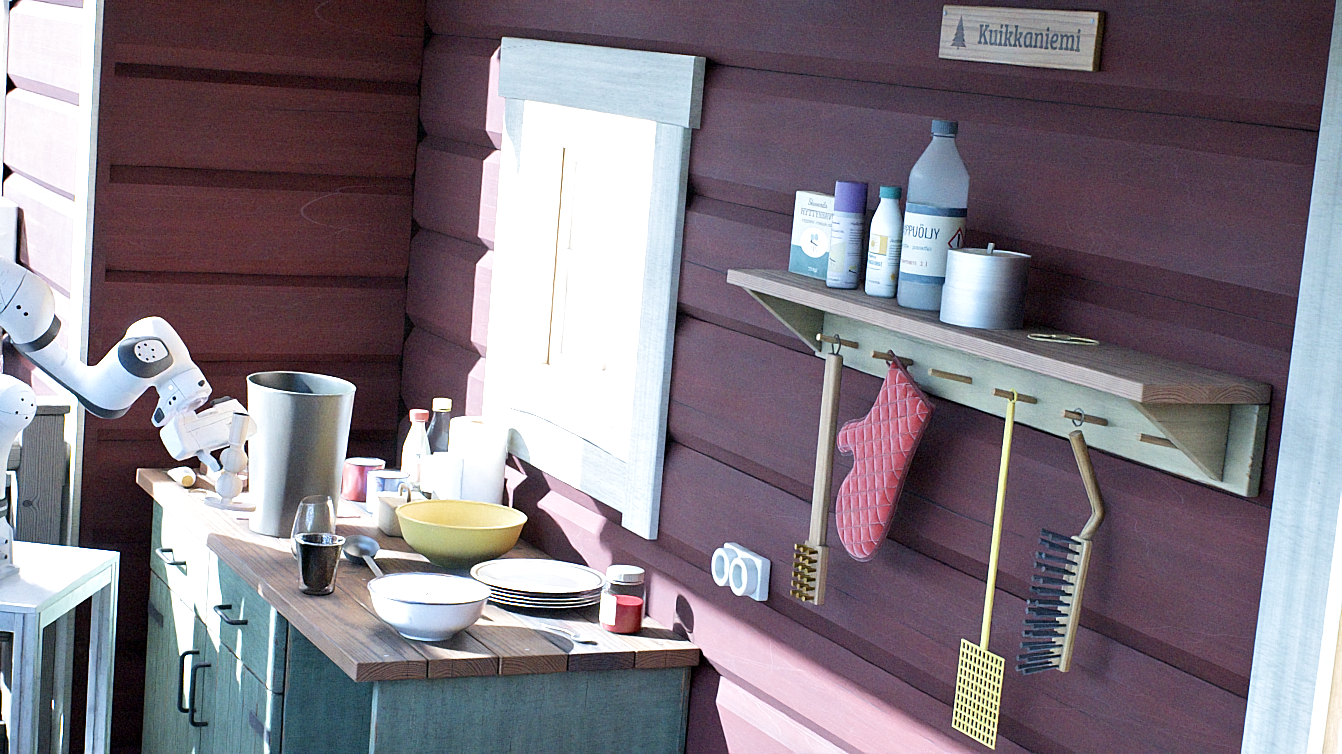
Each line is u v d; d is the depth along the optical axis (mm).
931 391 3300
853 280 3344
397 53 5237
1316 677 2587
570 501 4550
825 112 3621
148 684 5070
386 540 4593
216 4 5047
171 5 5006
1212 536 2780
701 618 3990
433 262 5191
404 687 3787
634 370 4261
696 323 4058
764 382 3795
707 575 4016
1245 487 2694
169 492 4869
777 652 3745
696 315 4054
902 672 3430
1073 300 3036
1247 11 2731
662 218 4095
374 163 5261
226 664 4505
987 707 3093
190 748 4744
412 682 3792
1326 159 2580
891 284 3265
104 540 5167
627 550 4266
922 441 3363
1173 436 2688
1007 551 3166
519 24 4747
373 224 5284
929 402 3239
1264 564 2696
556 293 4666
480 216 4936
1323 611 2578
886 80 3494
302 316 5251
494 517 4548
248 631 4361
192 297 5137
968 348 2920
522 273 4720
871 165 3496
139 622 5214
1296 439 2619
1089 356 2806
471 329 4977
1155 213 2884
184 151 5073
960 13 3254
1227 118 2793
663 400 4104
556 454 4517
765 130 3797
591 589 4135
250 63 5113
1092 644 3016
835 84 3629
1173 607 2845
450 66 5105
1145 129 2920
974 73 3249
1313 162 2632
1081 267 3043
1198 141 2821
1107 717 2961
